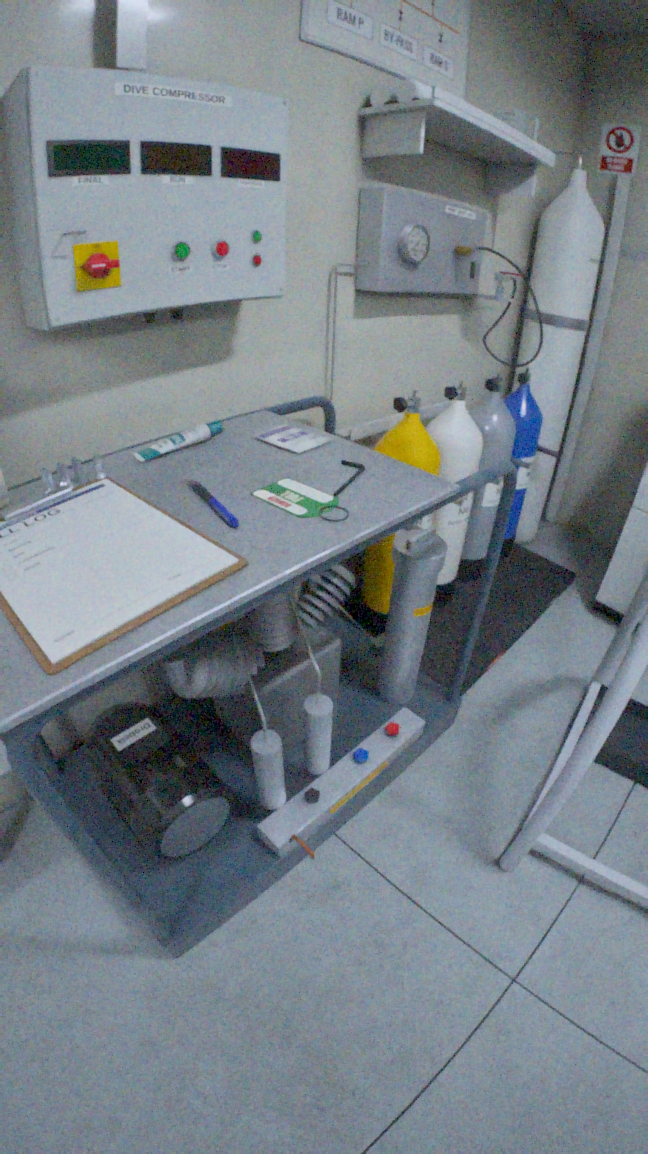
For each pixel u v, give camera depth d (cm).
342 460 72.3
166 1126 52.9
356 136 82.4
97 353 73.2
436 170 101.7
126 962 76.3
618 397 175.4
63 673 37.9
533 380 162.8
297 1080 61.9
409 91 71.3
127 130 47.1
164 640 42.5
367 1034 69.1
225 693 90.9
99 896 86.4
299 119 72.6
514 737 125.3
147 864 84.9
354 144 83.3
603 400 180.5
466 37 81.8
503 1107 57.0
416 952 81.9
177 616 44.4
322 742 91.1
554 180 137.3
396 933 85.2
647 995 70.4
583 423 191.2
